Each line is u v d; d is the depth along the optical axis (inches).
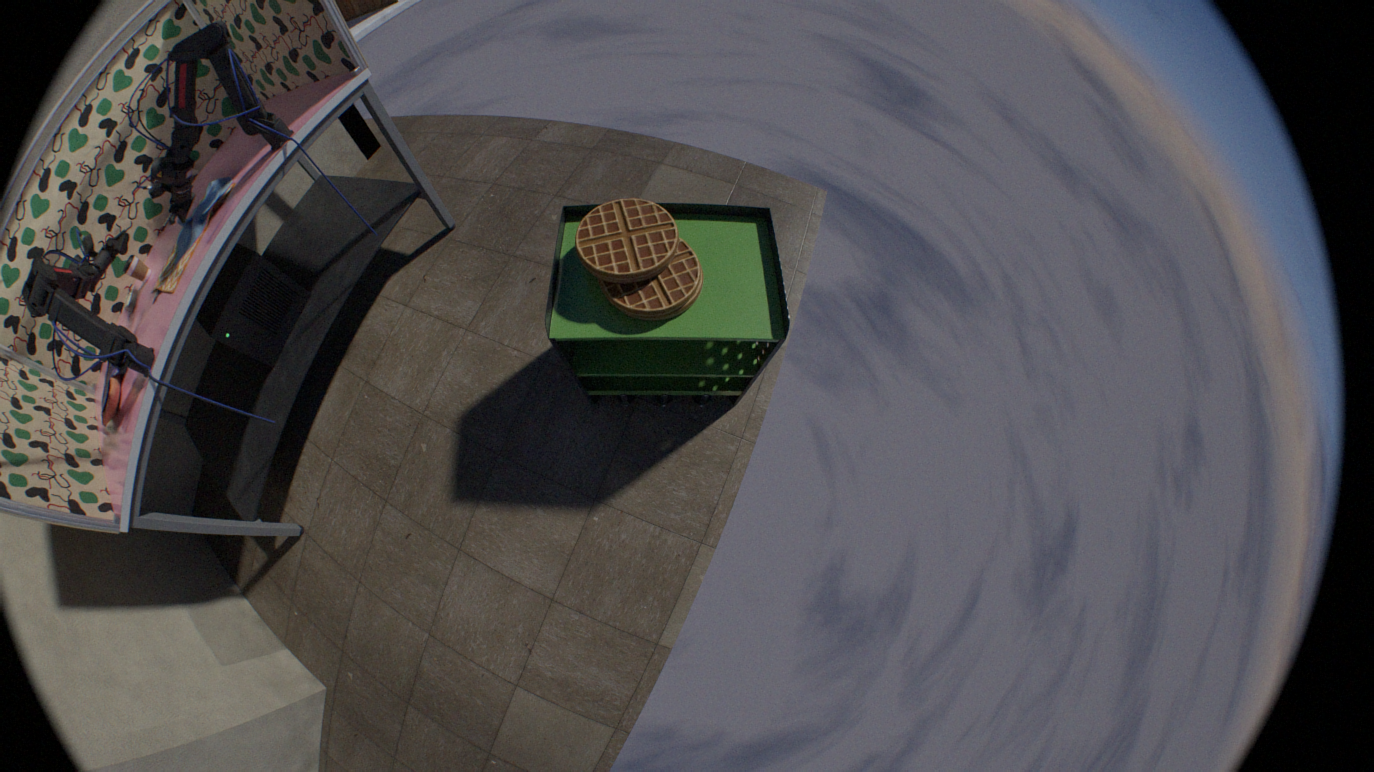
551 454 40.25
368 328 44.68
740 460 40.08
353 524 37.57
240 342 27.44
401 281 46.59
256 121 14.31
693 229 27.17
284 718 21.71
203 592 25.64
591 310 25.31
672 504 38.90
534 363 42.99
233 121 22.47
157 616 14.33
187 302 15.25
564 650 34.64
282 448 39.91
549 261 46.74
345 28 16.01
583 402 41.76
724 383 38.16
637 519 38.49
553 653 34.51
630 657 34.54
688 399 41.84
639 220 23.97
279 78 21.03
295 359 33.91
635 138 53.50
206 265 16.10
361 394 42.08
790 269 46.44
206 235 16.37
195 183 20.69
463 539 37.65
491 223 48.84
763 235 27.10
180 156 9.89
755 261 26.42
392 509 38.28
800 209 49.41
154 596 15.89
